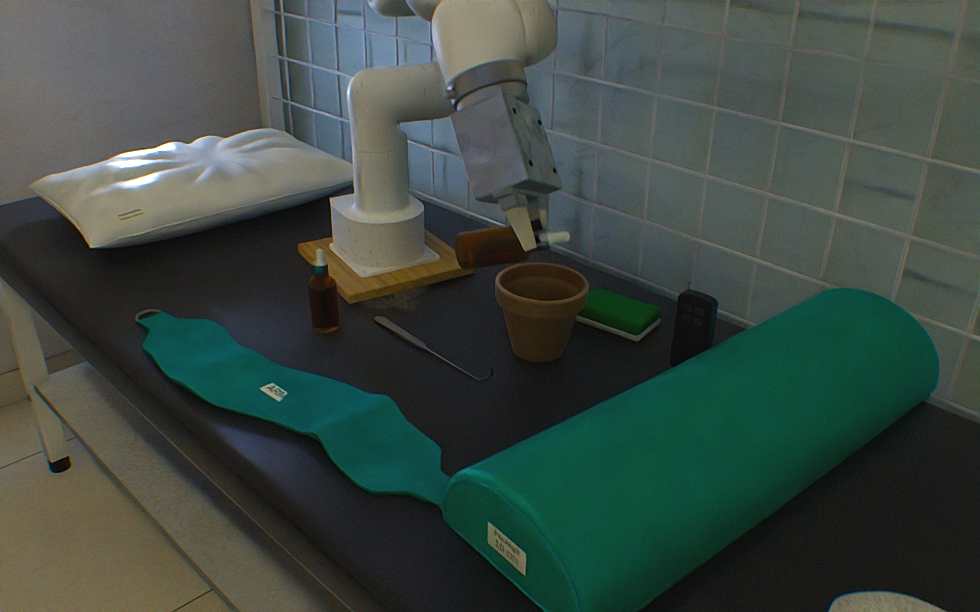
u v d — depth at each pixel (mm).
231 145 1546
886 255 1133
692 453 759
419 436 909
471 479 727
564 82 1436
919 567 753
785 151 1190
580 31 1377
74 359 1987
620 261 1476
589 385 1019
